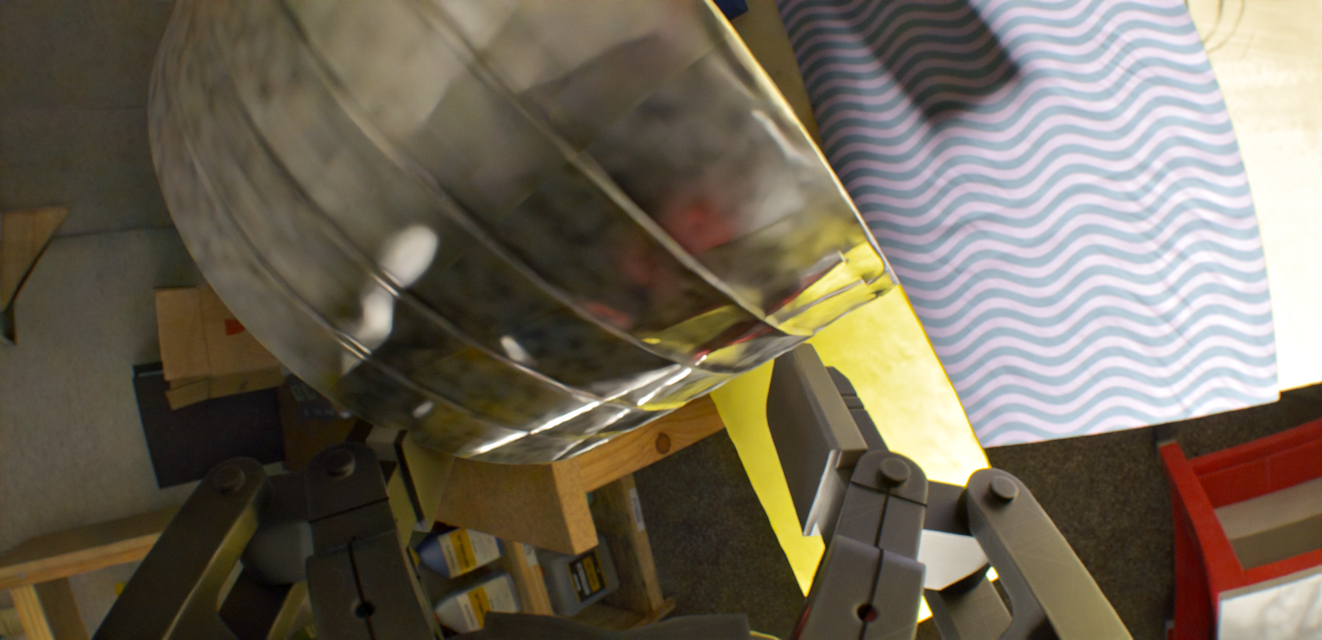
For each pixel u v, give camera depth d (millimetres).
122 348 891
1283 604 230
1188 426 646
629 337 71
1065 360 254
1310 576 213
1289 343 158
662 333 73
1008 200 266
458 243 57
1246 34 150
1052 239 252
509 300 63
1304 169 141
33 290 725
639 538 1480
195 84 54
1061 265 250
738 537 1350
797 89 347
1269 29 138
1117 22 202
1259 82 151
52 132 497
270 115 51
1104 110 219
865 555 57
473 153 51
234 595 66
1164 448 613
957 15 265
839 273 71
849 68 319
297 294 63
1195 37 172
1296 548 332
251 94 51
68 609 604
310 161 53
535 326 67
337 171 53
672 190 54
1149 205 211
